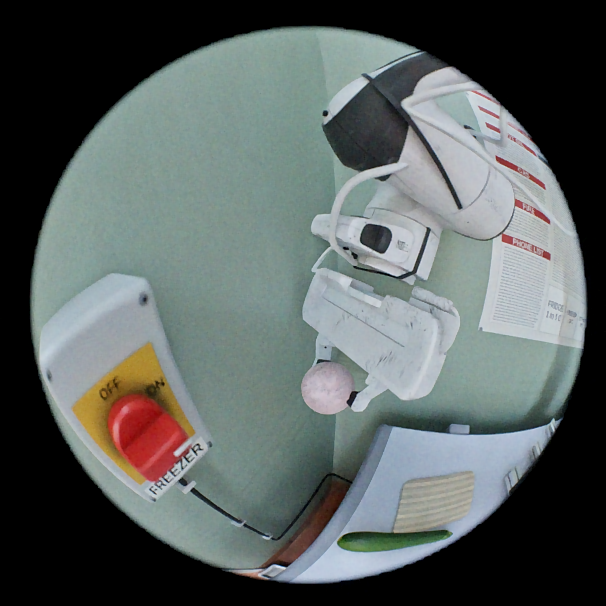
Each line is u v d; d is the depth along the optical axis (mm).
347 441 712
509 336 368
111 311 76
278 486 402
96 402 62
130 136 91
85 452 67
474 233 167
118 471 61
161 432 80
